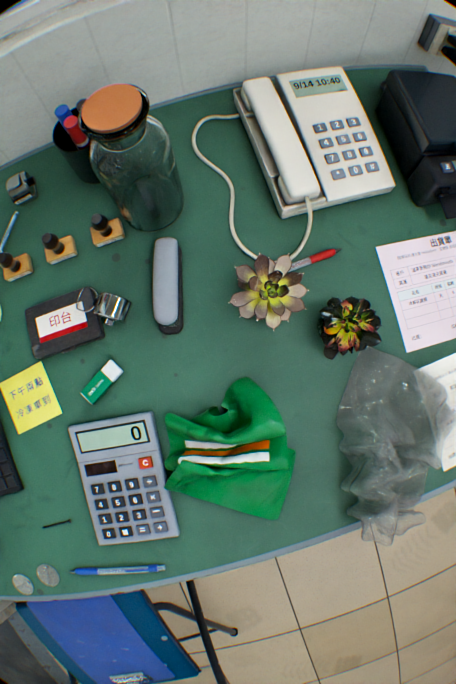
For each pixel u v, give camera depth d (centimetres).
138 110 36.9
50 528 56.9
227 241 60.8
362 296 59.9
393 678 120.1
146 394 58.8
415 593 125.0
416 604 124.5
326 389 58.7
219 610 125.4
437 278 60.1
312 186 54.5
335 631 124.1
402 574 126.0
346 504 57.1
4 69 40.5
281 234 60.8
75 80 51.1
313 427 58.2
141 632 81.2
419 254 60.4
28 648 122.0
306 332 59.5
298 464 57.8
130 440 56.1
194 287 60.1
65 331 57.8
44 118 56.8
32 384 58.9
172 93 62.7
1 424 57.7
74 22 37.8
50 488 57.5
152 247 60.7
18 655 121.2
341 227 60.9
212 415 53.7
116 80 54.8
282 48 57.3
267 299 52.4
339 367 59.0
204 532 56.9
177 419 54.7
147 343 59.4
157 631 81.2
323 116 57.5
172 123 62.8
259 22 49.5
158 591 126.2
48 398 58.7
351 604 125.2
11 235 61.2
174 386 58.9
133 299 60.0
